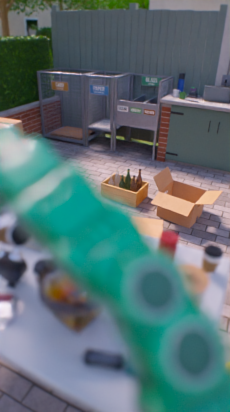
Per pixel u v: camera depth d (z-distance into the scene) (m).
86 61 4.113
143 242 0.345
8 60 3.623
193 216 2.435
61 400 1.272
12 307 0.815
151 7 5.161
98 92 3.654
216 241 2.334
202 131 3.332
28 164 0.383
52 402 1.261
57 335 0.771
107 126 4.006
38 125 4.288
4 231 0.804
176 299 0.319
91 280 0.320
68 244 0.330
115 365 0.671
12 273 0.873
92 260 0.322
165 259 0.336
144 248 0.343
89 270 0.318
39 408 1.234
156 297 0.313
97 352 0.692
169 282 0.324
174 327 0.308
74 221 0.340
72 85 4.402
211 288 0.932
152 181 3.244
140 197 2.782
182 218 2.473
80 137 4.220
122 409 0.612
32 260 1.025
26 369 0.688
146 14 3.474
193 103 3.198
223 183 3.255
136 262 0.326
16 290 0.902
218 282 0.955
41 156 0.392
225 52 3.296
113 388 0.653
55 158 0.393
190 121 3.338
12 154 0.398
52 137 4.328
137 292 0.311
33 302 0.865
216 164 3.445
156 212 2.692
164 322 0.309
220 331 0.320
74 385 0.656
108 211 0.357
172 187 2.749
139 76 3.891
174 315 0.314
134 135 4.350
